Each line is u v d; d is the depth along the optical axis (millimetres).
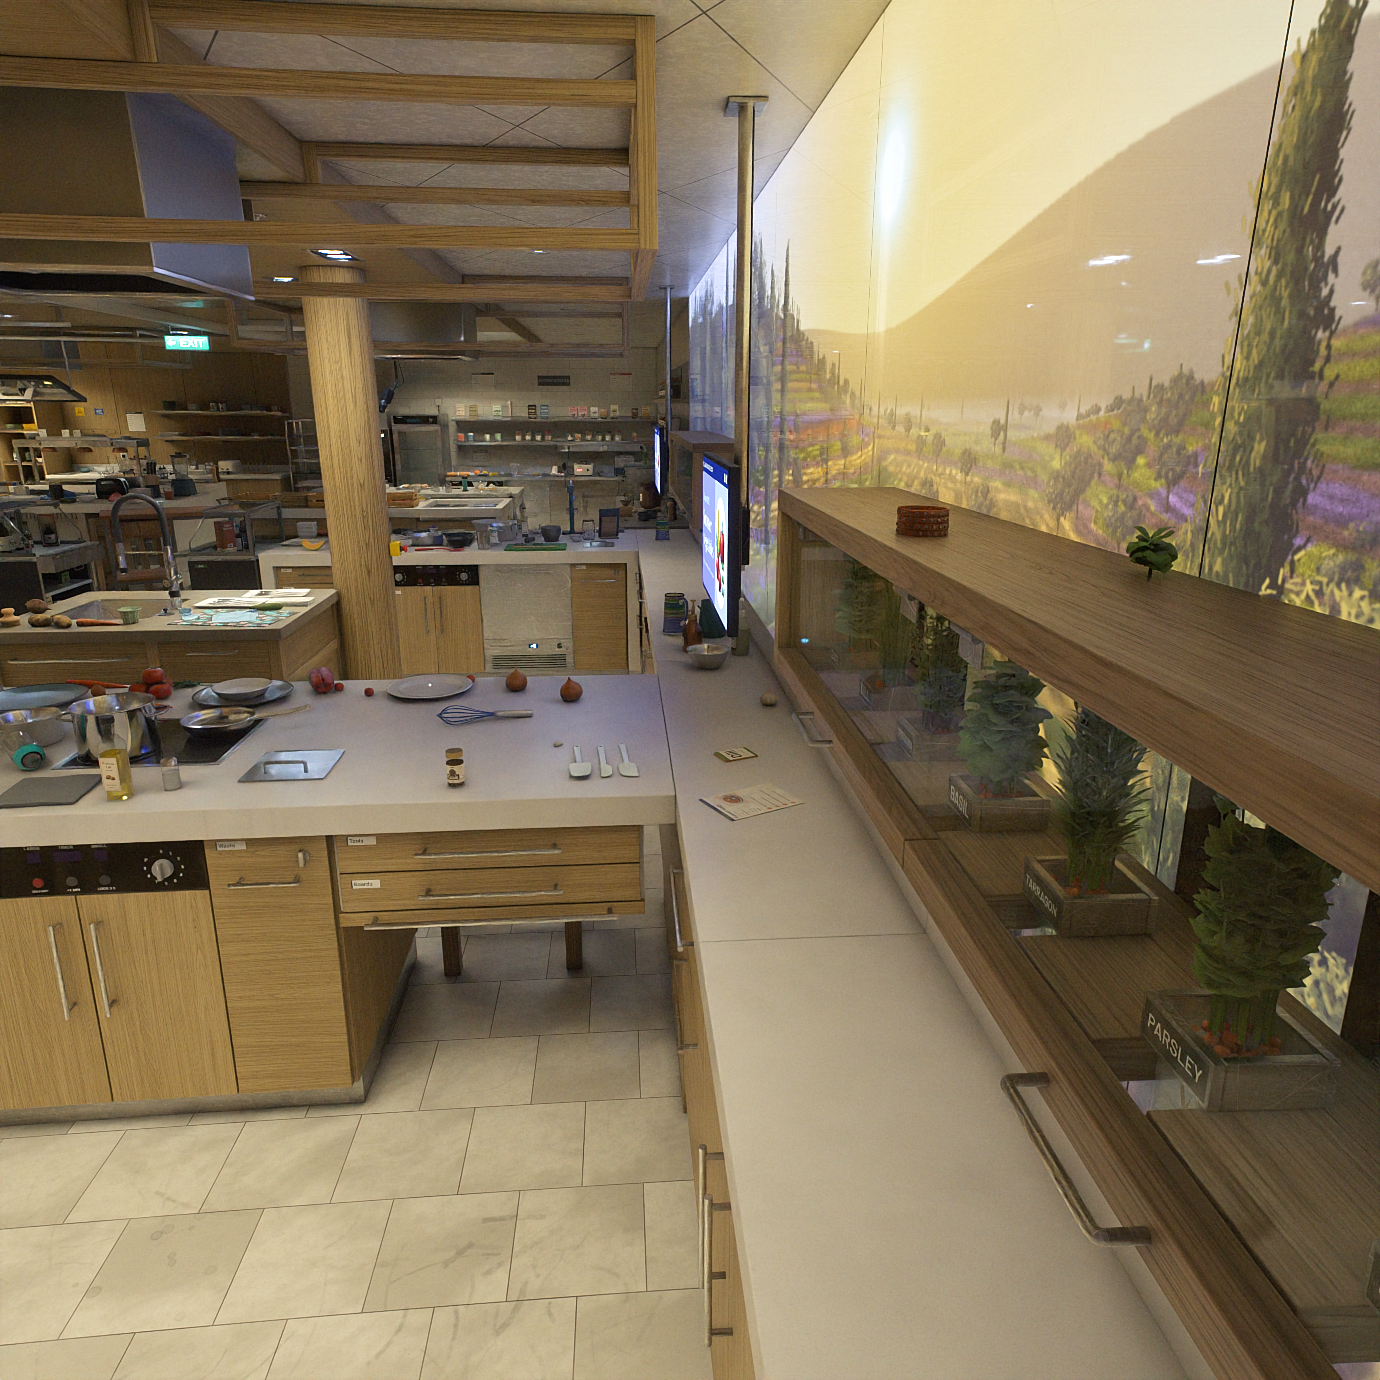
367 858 2421
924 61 1705
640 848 2490
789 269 3027
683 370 8065
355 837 2403
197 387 13106
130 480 9865
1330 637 682
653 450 13750
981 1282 1079
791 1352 1001
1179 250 951
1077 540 1165
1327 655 634
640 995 3160
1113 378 1077
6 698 3165
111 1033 2502
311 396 13234
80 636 4219
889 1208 1174
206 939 2450
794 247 2937
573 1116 2632
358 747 2735
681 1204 2347
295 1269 2186
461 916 2484
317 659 4848
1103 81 1094
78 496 9291
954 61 1558
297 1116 2642
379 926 2426
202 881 2407
